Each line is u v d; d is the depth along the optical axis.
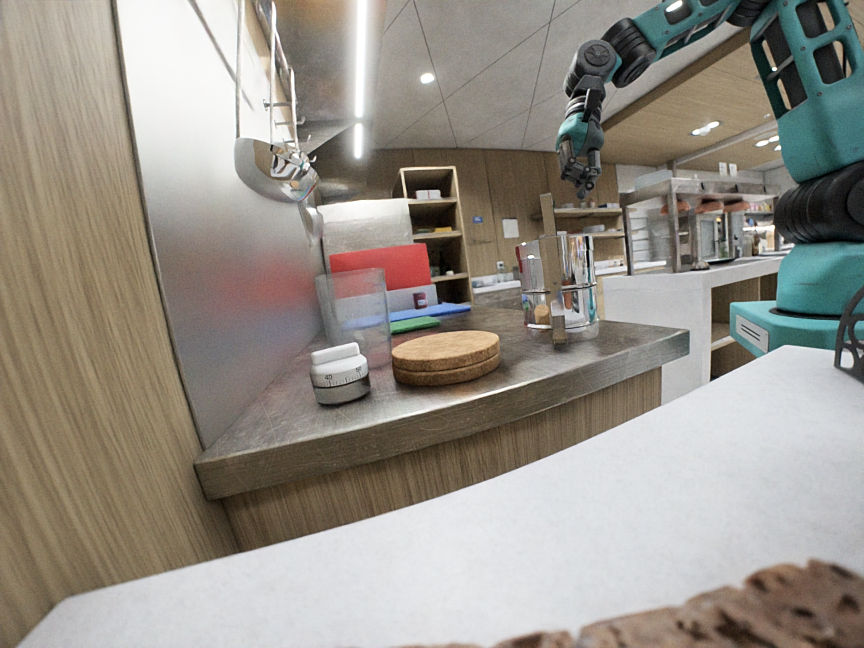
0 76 0.103
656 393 0.381
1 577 0.081
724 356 1.624
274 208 0.608
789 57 0.322
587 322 0.389
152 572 0.143
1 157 0.103
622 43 0.394
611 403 0.353
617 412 0.359
